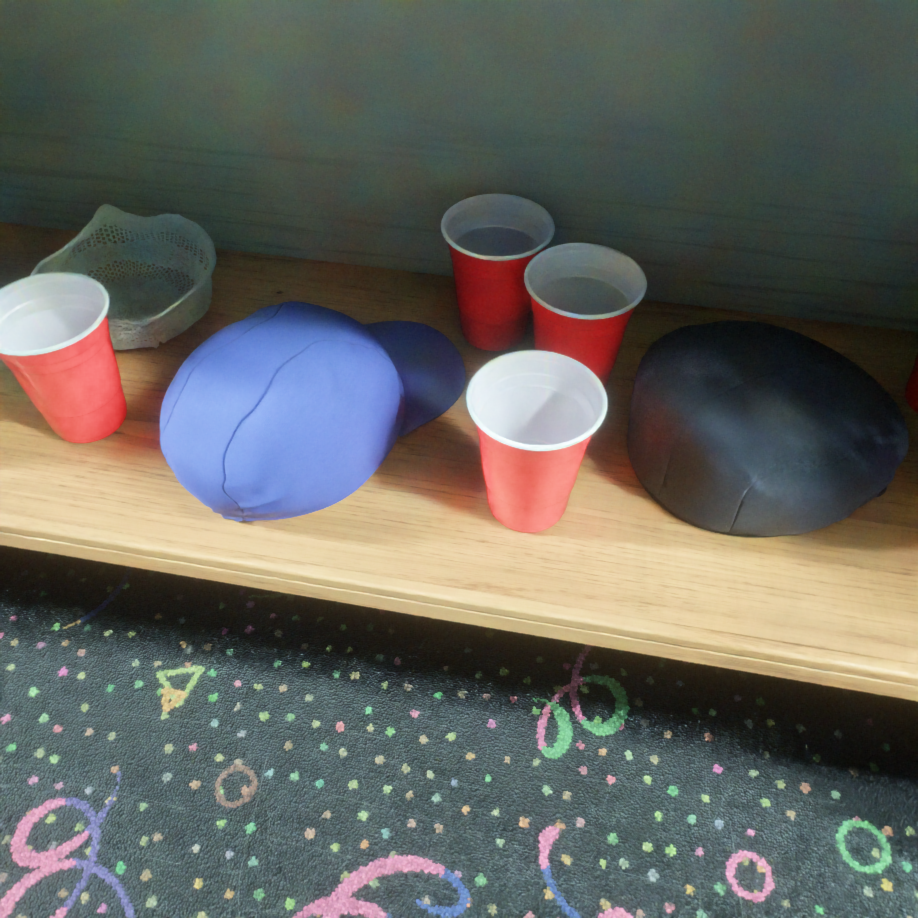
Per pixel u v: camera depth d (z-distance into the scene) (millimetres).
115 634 945
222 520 674
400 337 787
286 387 613
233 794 830
